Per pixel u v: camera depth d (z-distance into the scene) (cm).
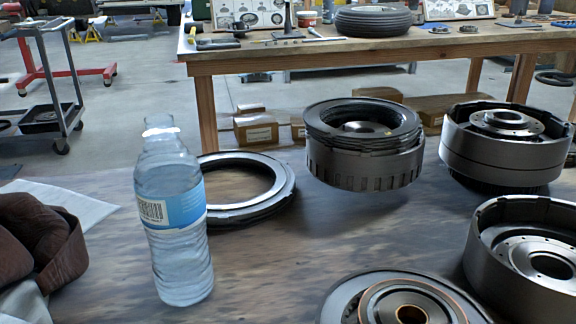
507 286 40.6
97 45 630.7
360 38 201.2
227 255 51.6
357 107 67.2
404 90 405.0
